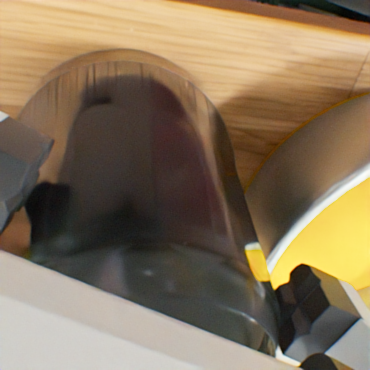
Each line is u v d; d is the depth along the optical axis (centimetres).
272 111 15.7
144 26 12.9
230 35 13.6
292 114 16.0
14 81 13.3
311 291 8.7
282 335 8.8
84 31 12.7
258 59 14.3
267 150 16.8
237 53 14.0
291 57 14.5
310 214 12.6
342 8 101.0
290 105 15.7
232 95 15.0
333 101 15.9
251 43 13.9
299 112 16.0
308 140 15.2
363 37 14.6
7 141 6.4
